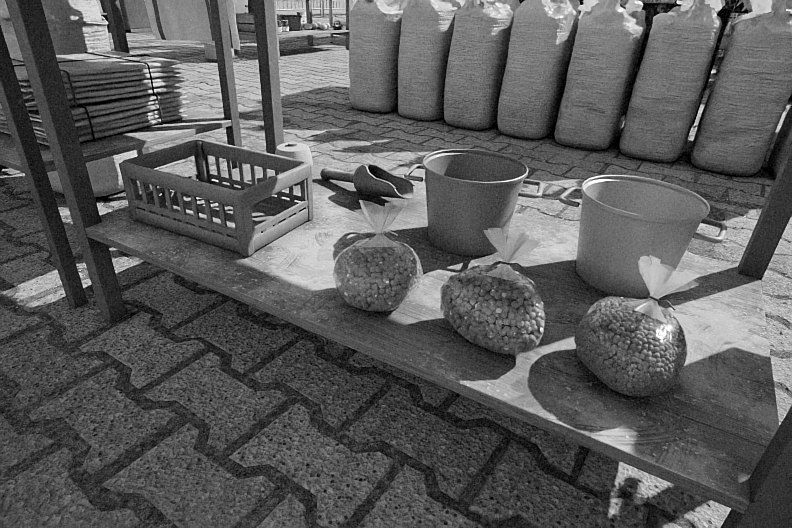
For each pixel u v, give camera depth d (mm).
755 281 864
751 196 1879
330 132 2445
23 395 857
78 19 1393
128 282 1184
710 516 709
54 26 1348
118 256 1291
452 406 875
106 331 1022
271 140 1326
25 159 923
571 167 2110
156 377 911
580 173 2038
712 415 582
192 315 1083
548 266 882
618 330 582
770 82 1885
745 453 535
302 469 750
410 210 1078
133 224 964
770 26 1814
